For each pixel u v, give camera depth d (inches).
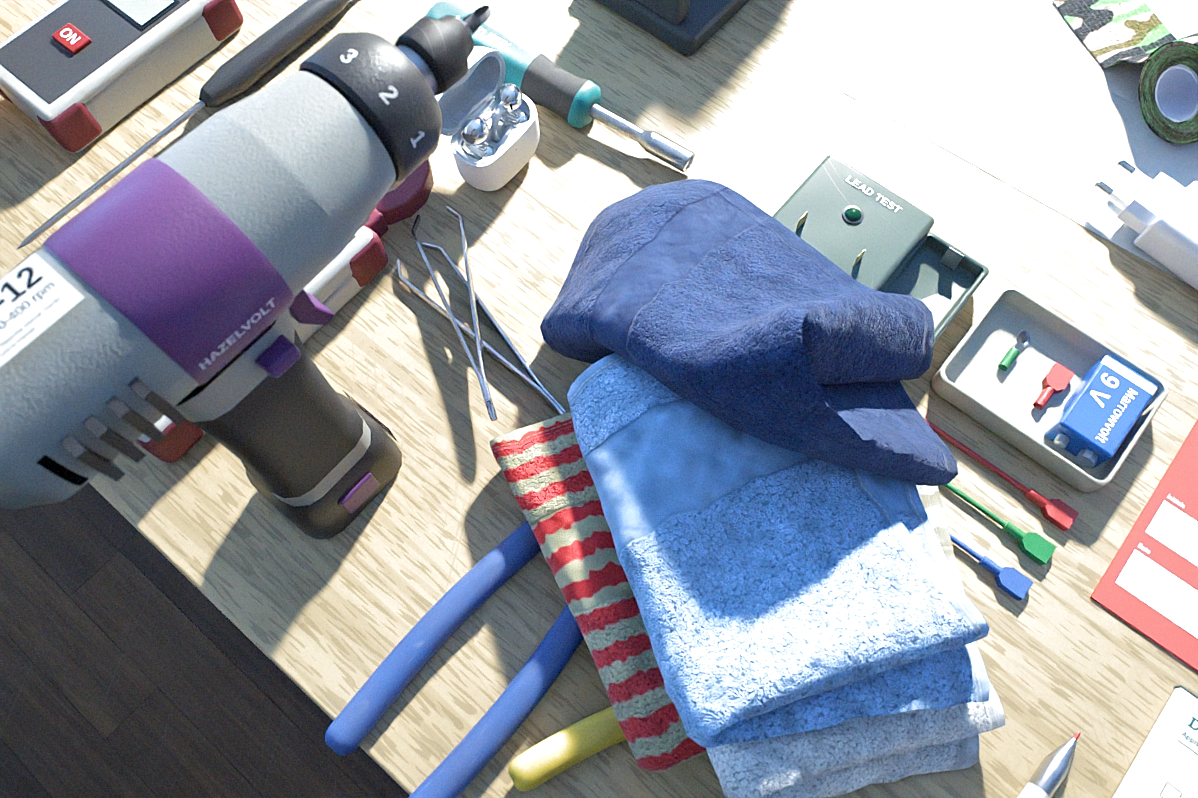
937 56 19.52
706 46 19.67
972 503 15.56
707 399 13.07
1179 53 17.43
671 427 13.79
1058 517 15.39
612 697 13.32
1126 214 17.26
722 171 18.40
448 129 16.95
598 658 13.55
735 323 13.91
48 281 8.61
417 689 14.55
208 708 44.38
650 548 13.10
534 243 17.77
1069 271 17.46
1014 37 19.71
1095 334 16.93
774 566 13.15
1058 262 17.54
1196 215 16.74
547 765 13.48
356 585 15.20
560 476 14.67
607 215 16.76
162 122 18.96
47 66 18.02
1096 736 14.21
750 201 16.54
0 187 18.35
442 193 18.23
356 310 17.21
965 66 19.41
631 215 15.97
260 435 11.96
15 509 48.33
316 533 15.10
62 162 18.58
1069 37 19.70
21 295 8.55
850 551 13.32
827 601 12.78
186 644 45.56
